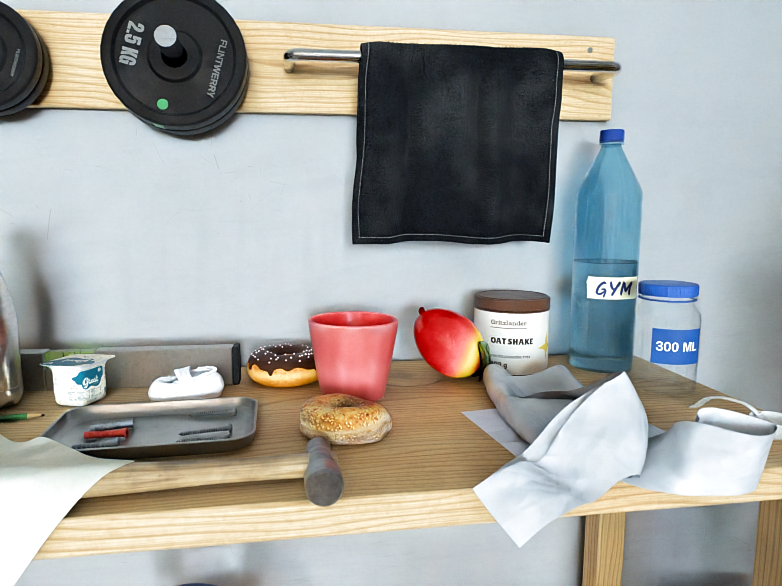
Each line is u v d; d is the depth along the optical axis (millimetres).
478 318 823
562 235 928
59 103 776
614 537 931
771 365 1018
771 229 981
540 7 873
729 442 469
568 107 880
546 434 521
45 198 807
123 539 444
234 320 869
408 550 963
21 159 796
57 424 592
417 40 834
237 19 813
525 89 787
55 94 774
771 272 993
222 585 923
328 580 949
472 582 989
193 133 773
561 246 930
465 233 795
